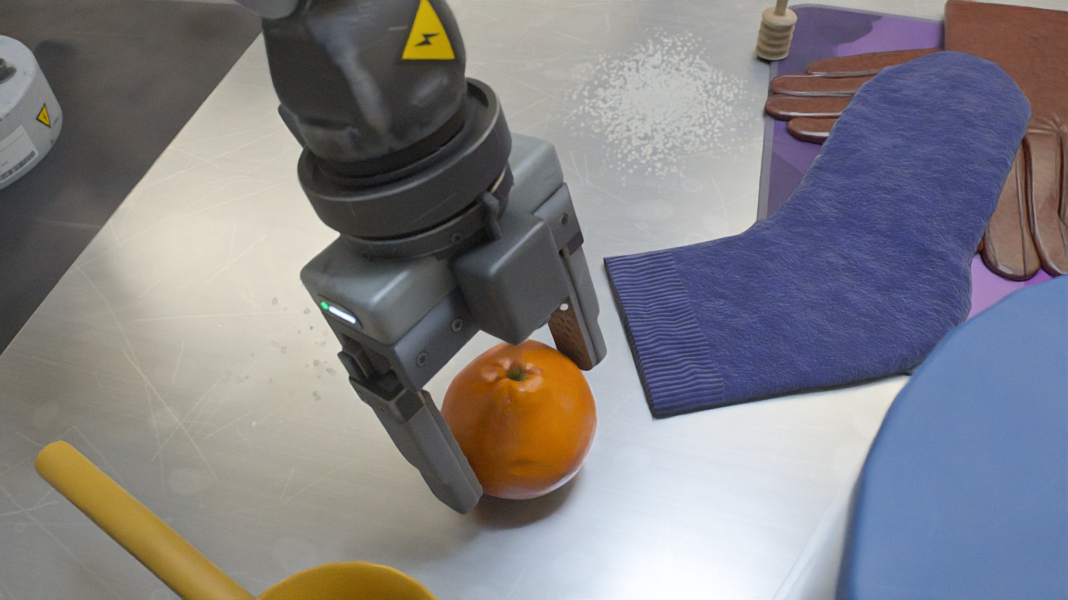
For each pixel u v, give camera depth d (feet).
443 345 0.757
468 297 0.741
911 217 1.260
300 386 1.125
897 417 0.504
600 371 1.138
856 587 0.437
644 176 1.394
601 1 1.756
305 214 1.341
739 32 1.678
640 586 0.944
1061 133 1.372
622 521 0.996
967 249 1.226
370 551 0.973
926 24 1.688
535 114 1.505
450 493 0.881
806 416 1.089
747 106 1.518
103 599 0.934
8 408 1.102
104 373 1.140
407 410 0.776
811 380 1.103
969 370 0.525
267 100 1.540
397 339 0.709
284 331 1.186
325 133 0.639
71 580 0.948
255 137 1.470
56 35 2.116
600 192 1.369
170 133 1.842
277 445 1.066
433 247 0.695
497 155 0.685
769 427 1.079
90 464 0.830
